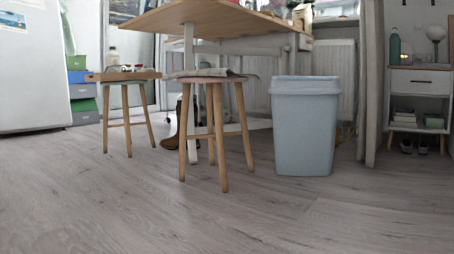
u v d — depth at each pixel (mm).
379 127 1396
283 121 1017
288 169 1055
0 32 1347
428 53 1533
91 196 703
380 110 1381
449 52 1425
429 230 603
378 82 1090
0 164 963
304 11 1542
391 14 1619
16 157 1052
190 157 1134
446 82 1193
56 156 1075
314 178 1042
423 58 1554
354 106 1742
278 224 680
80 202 659
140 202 717
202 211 721
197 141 1417
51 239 495
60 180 804
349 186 954
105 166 994
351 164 1218
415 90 1277
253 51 1295
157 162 1137
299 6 1632
